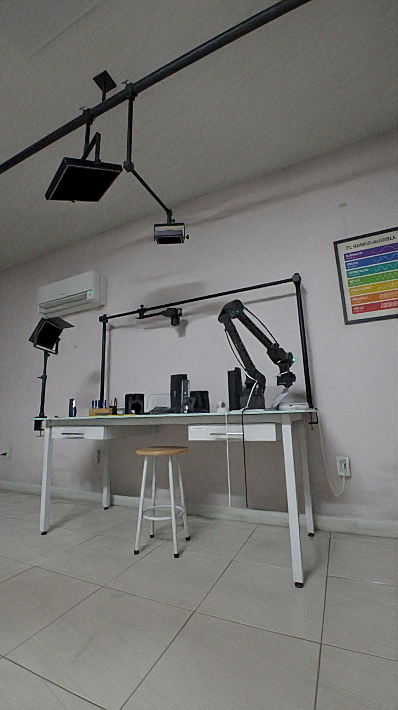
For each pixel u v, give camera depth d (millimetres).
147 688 782
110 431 1872
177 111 1922
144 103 1862
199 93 1812
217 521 2085
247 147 2207
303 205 2272
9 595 1227
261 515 2013
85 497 2670
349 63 1654
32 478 3013
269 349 1665
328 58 1630
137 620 1066
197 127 2038
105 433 1831
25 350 3403
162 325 2642
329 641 930
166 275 2717
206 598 1192
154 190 2614
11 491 3088
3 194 2581
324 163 2256
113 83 1729
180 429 2395
